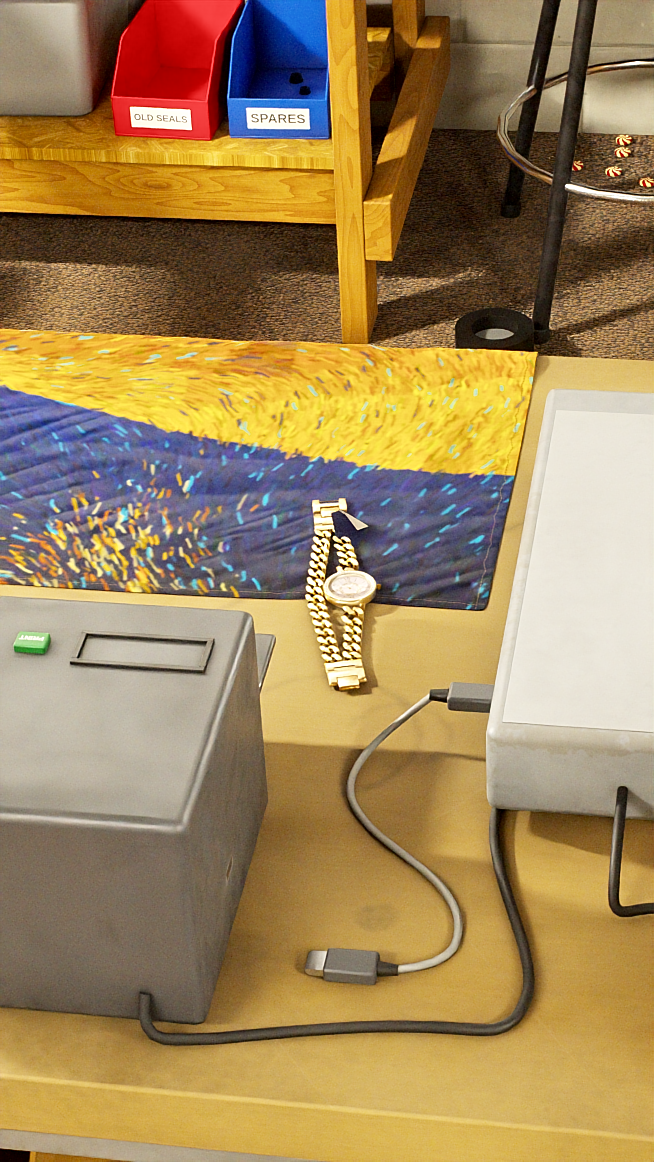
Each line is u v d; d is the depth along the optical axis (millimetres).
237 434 1586
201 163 3393
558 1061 1132
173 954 1121
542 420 1584
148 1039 1156
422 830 1267
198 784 1101
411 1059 1138
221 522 1504
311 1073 1133
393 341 3414
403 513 1503
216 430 1591
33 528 1509
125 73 3454
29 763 1114
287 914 1220
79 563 1476
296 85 3542
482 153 3880
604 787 1238
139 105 3406
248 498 1524
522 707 1243
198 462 1561
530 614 1308
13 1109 1154
